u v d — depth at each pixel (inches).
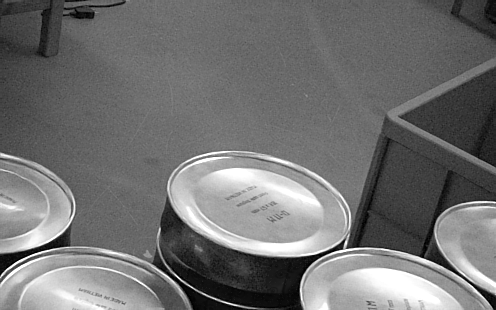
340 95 109.72
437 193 64.04
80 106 97.63
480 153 79.13
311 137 101.22
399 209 65.96
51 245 40.24
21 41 105.92
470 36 129.69
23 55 103.59
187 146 95.45
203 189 40.92
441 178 63.59
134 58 107.62
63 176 87.69
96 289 38.40
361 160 99.44
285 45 117.20
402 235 66.38
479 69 72.38
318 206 41.50
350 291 37.35
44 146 90.89
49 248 40.21
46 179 43.54
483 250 41.19
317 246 39.24
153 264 41.85
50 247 40.24
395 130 63.75
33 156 89.28
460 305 37.89
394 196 65.90
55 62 103.68
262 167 43.10
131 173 90.04
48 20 102.53
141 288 38.95
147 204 86.71
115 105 99.02
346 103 108.49
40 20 110.60
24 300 37.16
